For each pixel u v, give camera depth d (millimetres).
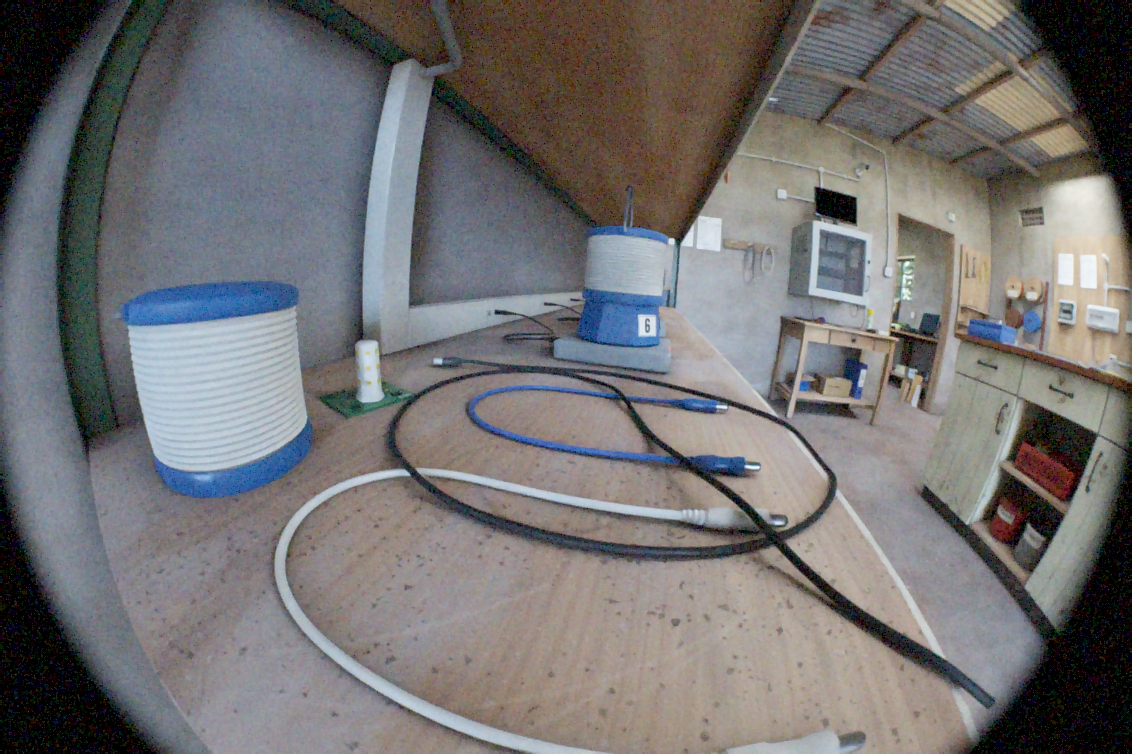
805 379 2400
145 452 80
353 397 202
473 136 470
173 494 69
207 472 80
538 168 674
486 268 598
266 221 197
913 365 3337
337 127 237
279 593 57
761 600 72
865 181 2179
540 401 237
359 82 239
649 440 185
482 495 125
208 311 76
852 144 2137
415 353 343
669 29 206
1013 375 563
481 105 390
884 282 2308
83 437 52
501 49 259
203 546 57
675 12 181
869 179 2159
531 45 253
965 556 564
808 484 133
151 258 107
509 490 129
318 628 52
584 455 165
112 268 78
